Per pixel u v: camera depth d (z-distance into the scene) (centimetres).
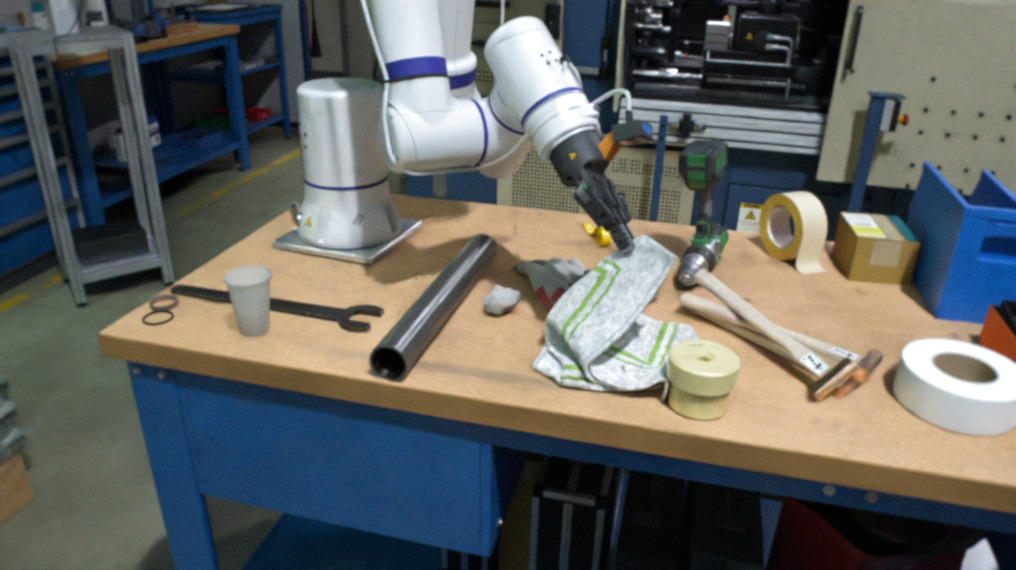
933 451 90.1
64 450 224.0
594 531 122.9
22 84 292.1
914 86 247.4
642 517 123.3
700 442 92.8
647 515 123.8
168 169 418.4
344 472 112.4
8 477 195.4
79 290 306.1
